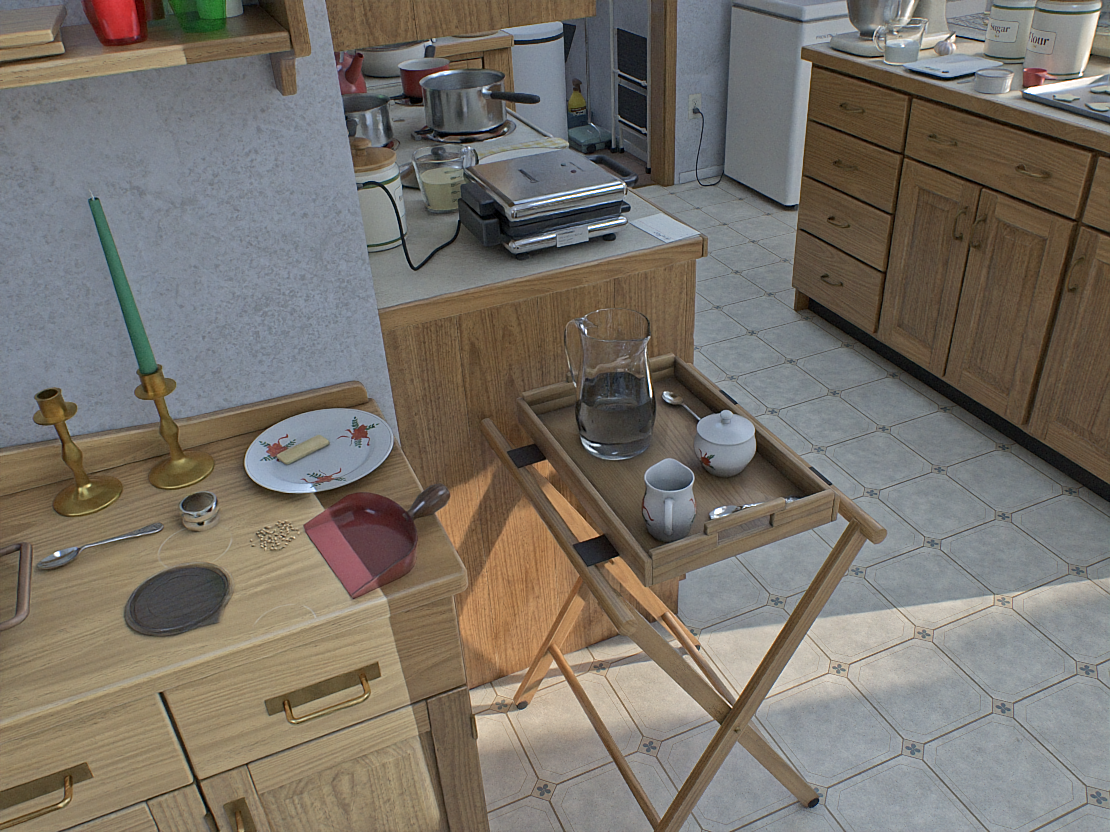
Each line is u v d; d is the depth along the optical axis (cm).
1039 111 224.2
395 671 114.7
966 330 262.4
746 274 371.8
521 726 194.2
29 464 126.2
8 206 112.5
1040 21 243.0
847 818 173.1
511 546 187.7
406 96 271.7
